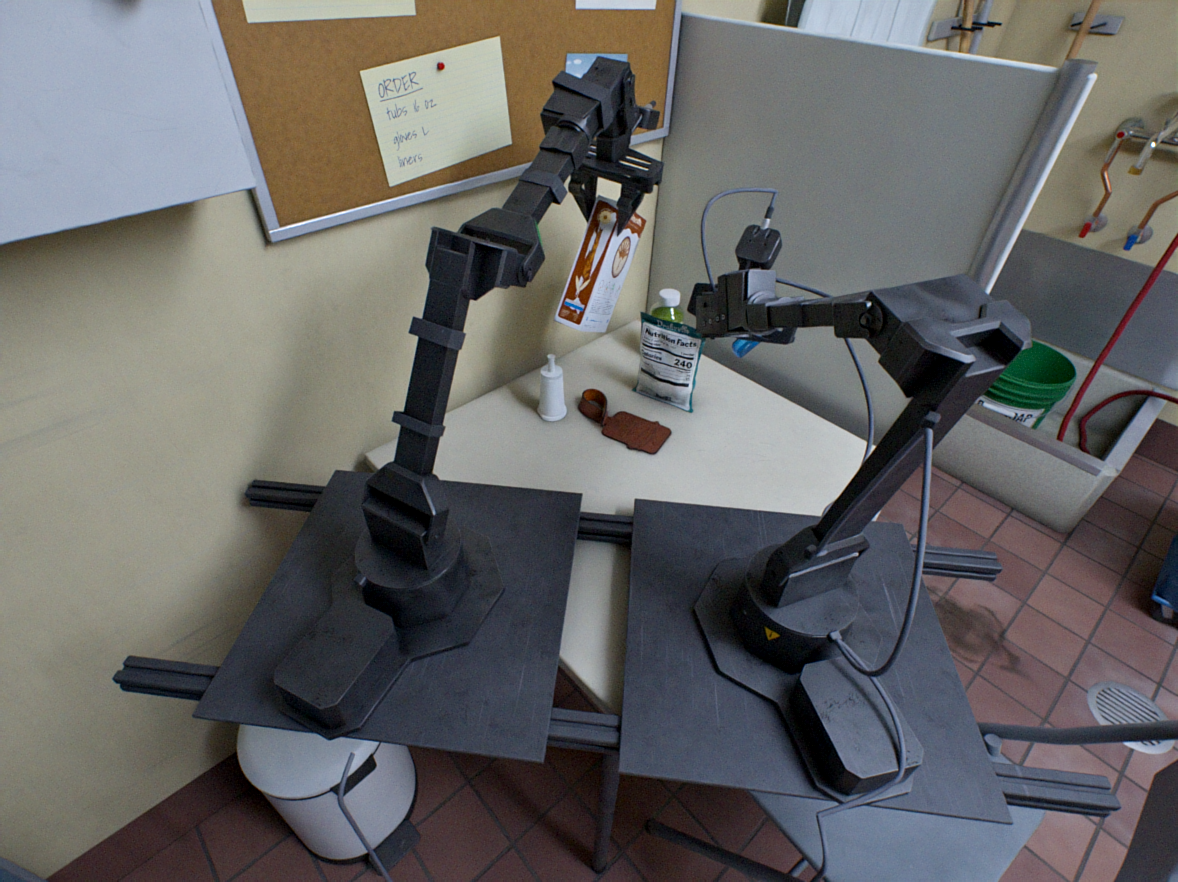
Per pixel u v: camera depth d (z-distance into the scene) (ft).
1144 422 6.174
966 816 1.966
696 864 4.021
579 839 4.119
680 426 3.587
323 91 2.409
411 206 2.948
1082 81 2.305
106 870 3.794
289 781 3.241
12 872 3.173
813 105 3.077
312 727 2.119
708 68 3.415
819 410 3.831
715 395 3.816
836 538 1.985
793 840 2.835
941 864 2.767
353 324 3.057
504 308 3.674
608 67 2.459
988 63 2.492
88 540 2.718
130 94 1.688
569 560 2.703
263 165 2.398
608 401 3.756
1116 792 4.383
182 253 2.405
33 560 2.605
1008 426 6.103
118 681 2.298
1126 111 5.979
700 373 3.991
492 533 2.812
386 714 2.185
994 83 2.505
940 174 2.788
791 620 2.186
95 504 2.660
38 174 1.645
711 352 4.306
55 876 3.546
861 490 1.788
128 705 3.298
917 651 2.397
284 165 2.448
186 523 2.992
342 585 2.555
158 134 1.772
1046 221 6.818
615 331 4.364
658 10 3.282
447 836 4.122
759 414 3.681
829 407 3.766
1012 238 2.688
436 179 2.914
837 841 2.830
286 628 2.435
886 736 1.977
